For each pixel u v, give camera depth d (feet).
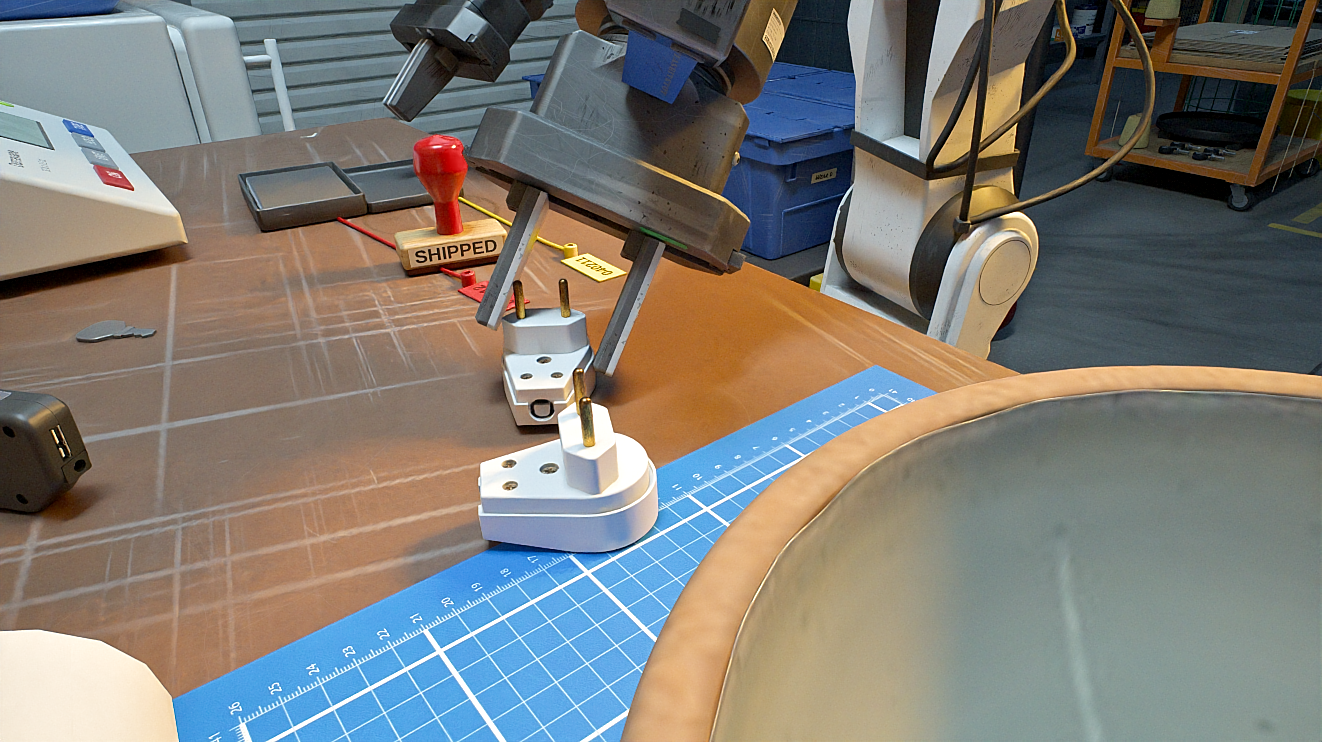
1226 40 9.270
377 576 0.852
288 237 1.793
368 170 2.217
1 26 2.384
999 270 2.485
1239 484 0.506
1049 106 14.987
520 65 10.804
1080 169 11.175
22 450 0.893
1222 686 0.517
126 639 0.779
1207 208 9.611
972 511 0.485
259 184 1.996
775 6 1.087
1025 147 5.670
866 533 0.434
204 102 2.778
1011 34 2.252
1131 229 8.988
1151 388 0.495
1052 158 11.708
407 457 1.042
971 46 2.197
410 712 0.693
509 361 1.118
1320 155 10.951
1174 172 10.992
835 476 0.416
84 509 0.956
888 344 1.307
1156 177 10.788
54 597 0.830
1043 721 0.512
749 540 0.372
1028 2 2.182
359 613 0.794
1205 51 9.289
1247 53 8.972
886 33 2.491
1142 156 9.995
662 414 1.128
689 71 0.997
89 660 0.513
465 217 1.904
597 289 1.518
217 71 2.755
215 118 2.806
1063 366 6.243
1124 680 0.521
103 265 1.655
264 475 1.011
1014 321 6.954
